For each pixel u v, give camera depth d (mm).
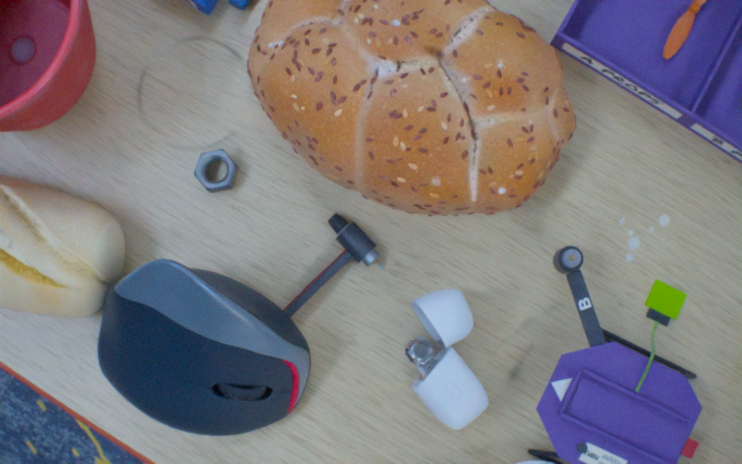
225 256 548
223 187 540
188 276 467
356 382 543
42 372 544
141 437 541
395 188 511
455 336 498
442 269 547
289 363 510
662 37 552
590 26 553
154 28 557
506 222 548
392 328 545
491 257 547
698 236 547
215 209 550
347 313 545
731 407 541
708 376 542
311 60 503
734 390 541
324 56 502
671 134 552
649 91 532
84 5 472
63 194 526
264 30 524
